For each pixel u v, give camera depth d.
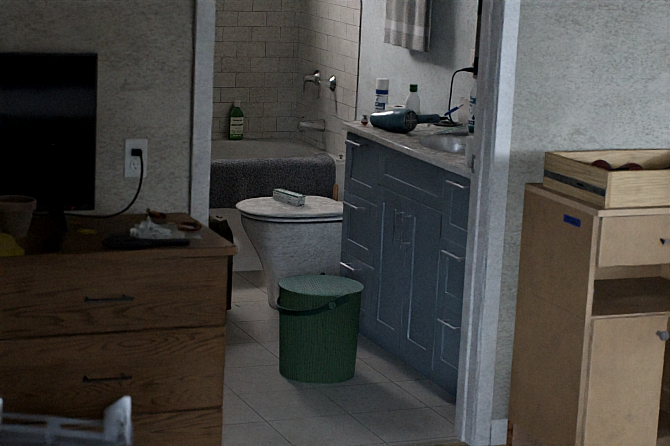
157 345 4.409
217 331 4.468
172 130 4.790
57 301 4.276
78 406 4.358
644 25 5.335
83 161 4.547
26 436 3.058
